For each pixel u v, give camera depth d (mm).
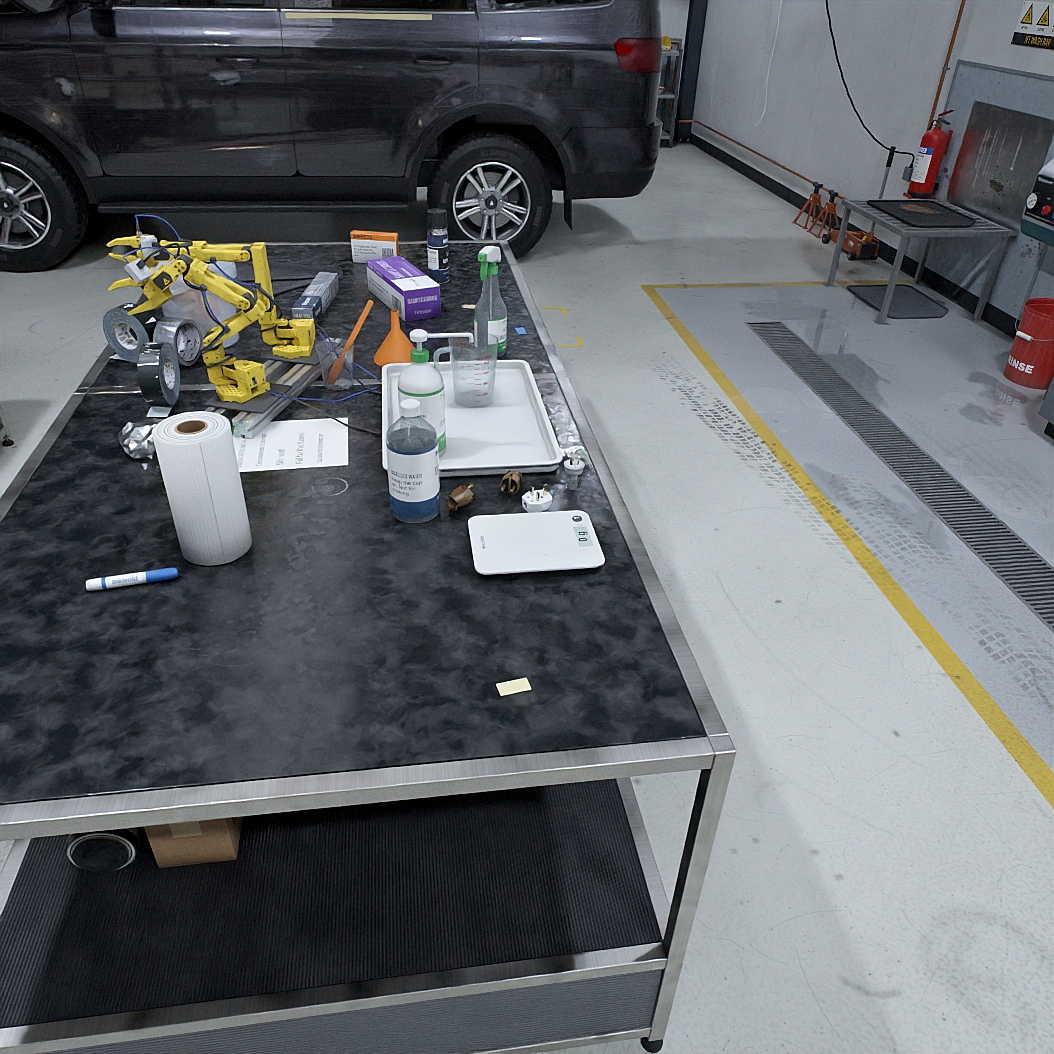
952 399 3970
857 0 6021
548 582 1374
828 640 2512
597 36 4822
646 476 3284
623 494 3168
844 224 5131
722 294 5142
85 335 4293
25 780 1018
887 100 5730
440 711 1131
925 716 2267
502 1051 1463
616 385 3984
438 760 1062
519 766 1058
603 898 1452
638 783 2052
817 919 1772
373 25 4622
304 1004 1290
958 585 2759
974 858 1906
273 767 1045
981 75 4808
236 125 4758
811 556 2870
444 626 1275
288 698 1143
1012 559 2889
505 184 5241
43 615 1268
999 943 1740
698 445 3510
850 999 1636
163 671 1178
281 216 6337
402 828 1556
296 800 1017
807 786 2060
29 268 5050
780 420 3729
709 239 6172
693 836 1195
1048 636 2559
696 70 9132
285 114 4762
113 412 1826
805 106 6859
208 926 1388
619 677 1196
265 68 4621
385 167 5014
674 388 3970
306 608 1300
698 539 2934
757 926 1755
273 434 1764
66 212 4894
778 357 4334
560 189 5824
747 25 7860
